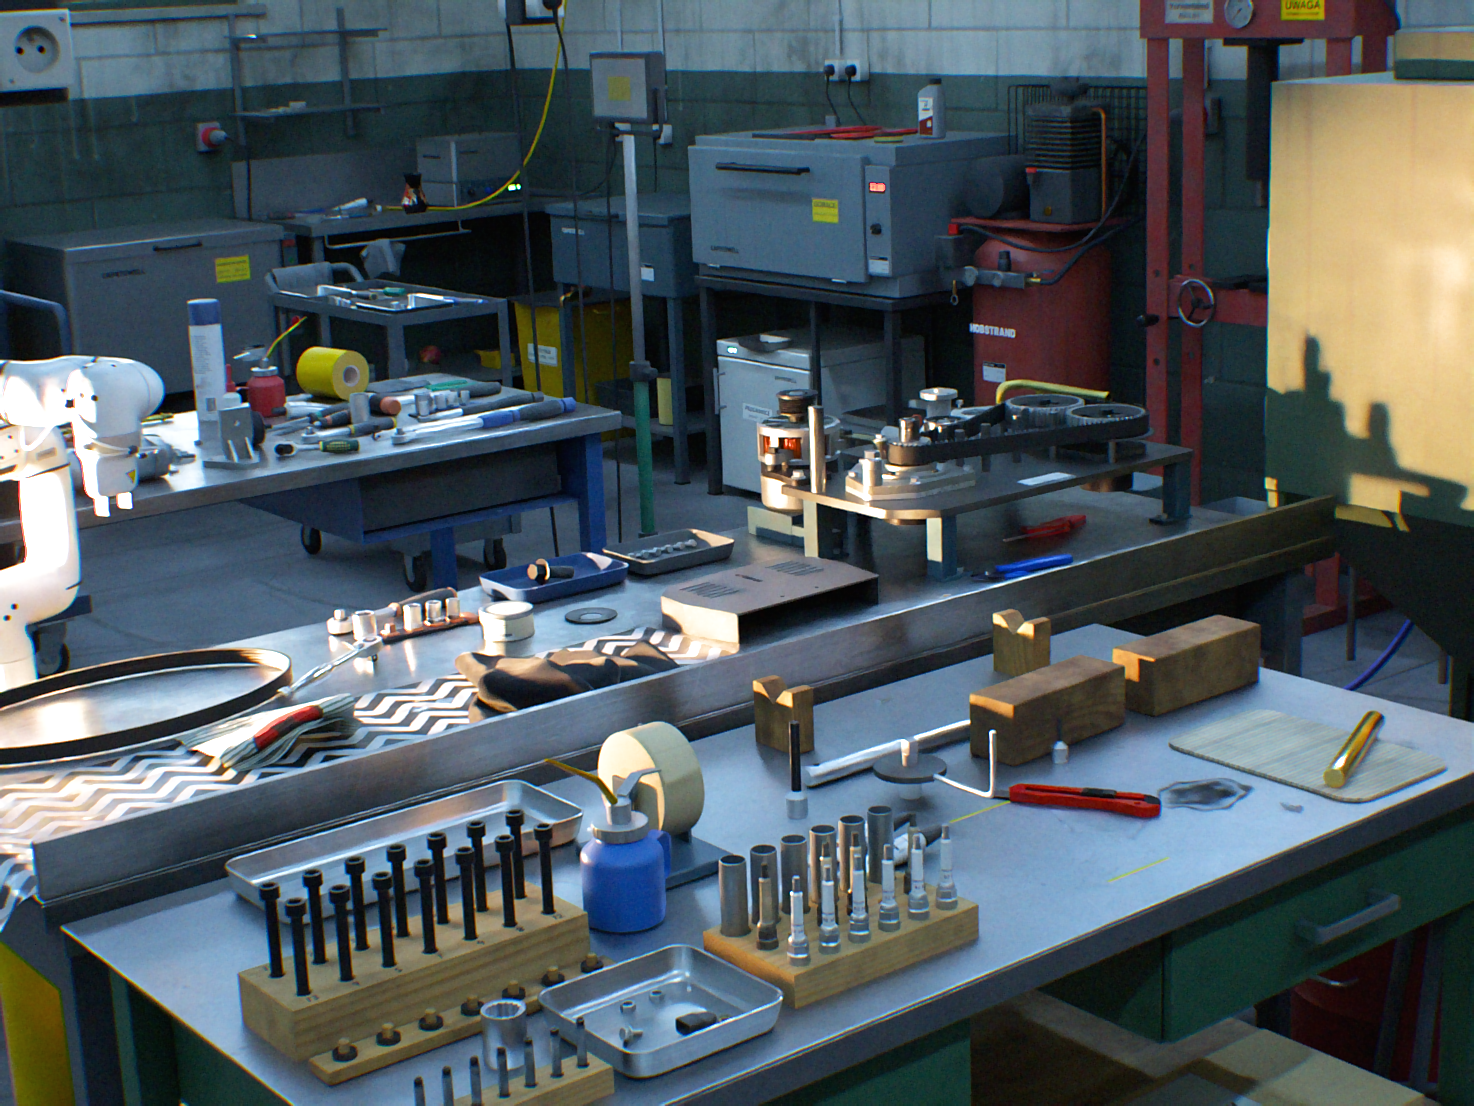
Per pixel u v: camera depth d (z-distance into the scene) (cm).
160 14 813.9
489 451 432.6
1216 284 591.5
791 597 293.2
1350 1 541.4
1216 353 650.8
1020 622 274.0
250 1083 199.5
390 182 883.0
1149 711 256.8
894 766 234.1
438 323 910.3
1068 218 635.0
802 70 770.8
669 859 212.1
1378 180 324.2
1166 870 213.5
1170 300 606.2
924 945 196.6
